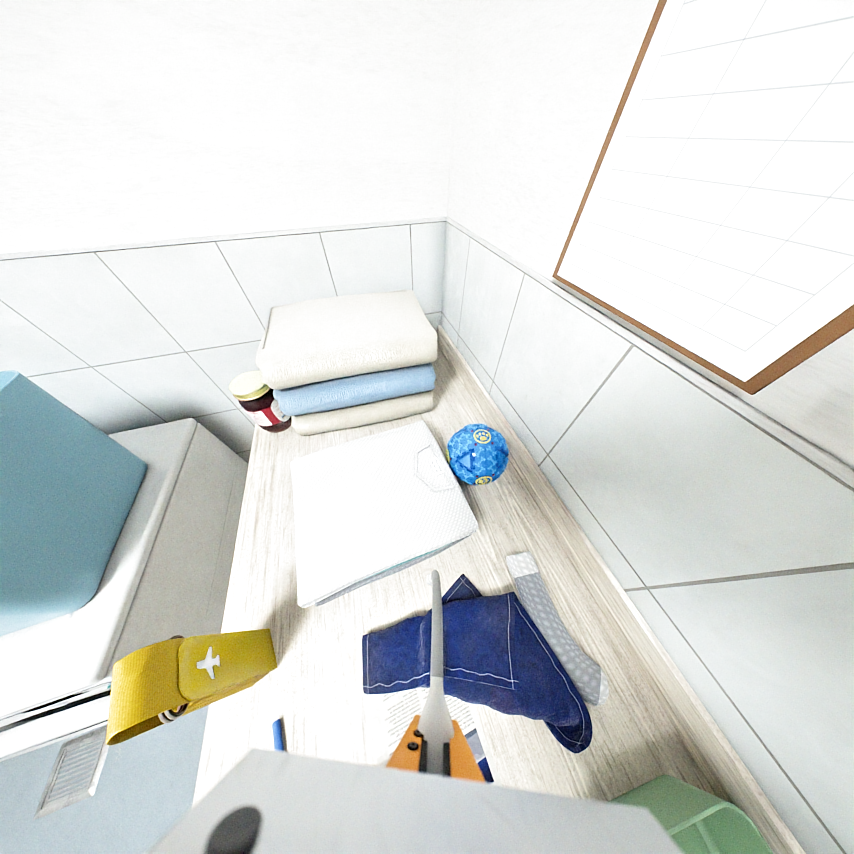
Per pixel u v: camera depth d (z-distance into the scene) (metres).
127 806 0.770
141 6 0.287
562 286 0.293
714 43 0.142
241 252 0.475
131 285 0.464
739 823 0.209
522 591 0.351
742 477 0.180
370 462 0.416
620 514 0.288
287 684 0.302
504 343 0.432
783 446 0.158
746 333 0.156
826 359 0.138
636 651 0.303
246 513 0.437
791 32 0.120
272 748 0.271
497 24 0.292
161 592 0.464
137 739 0.855
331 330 0.434
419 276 0.605
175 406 0.676
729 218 0.152
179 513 0.543
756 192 0.140
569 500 0.368
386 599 0.356
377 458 0.421
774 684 0.191
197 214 0.423
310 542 0.337
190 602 0.517
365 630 0.334
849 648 0.152
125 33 0.296
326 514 0.361
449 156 0.460
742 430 0.174
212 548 0.610
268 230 0.464
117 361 0.553
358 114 0.392
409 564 0.375
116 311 0.487
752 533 0.182
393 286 0.605
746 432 0.173
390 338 0.420
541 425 0.389
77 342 0.506
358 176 0.445
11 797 0.783
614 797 0.250
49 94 0.310
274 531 0.417
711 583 0.216
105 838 0.736
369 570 0.316
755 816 0.219
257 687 0.301
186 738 0.855
